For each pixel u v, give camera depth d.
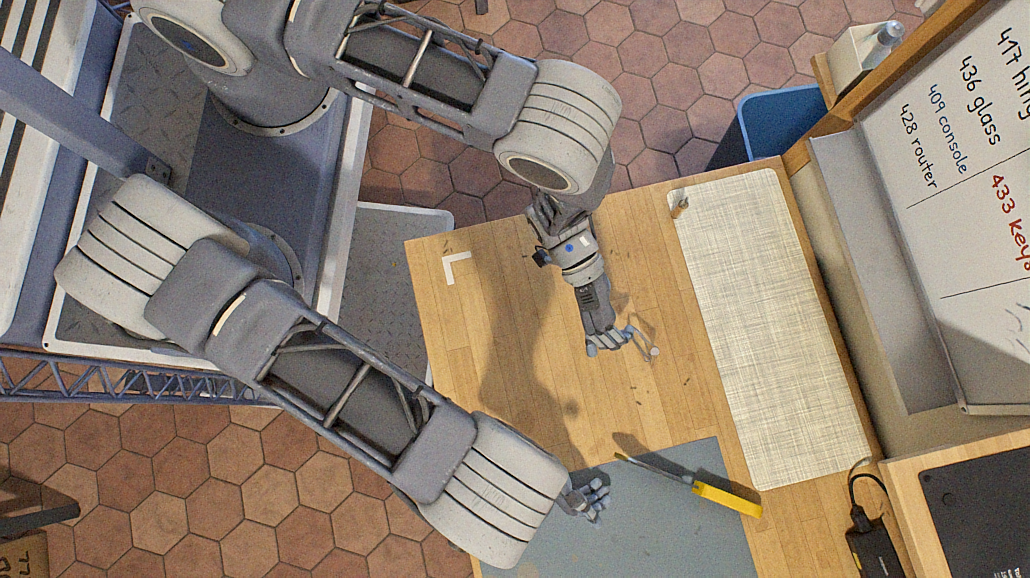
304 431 1.820
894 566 0.975
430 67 0.565
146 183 0.520
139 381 1.156
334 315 0.772
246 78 0.662
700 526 1.012
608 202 1.121
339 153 0.784
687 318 1.080
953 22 0.711
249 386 0.502
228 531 1.768
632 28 2.077
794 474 1.029
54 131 0.604
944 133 0.744
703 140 2.004
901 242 0.857
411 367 1.676
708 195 1.122
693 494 1.022
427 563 1.752
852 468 1.033
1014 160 0.660
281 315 0.503
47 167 0.721
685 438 1.041
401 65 0.566
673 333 1.075
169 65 0.807
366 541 1.762
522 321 1.078
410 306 1.708
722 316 1.079
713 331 1.074
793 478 1.027
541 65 0.560
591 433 1.042
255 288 0.506
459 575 1.746
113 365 0.919
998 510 0.589
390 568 1.749
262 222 0.725
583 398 1.053
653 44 2.066
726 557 1.003
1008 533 0.585
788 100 1.647
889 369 0.828
